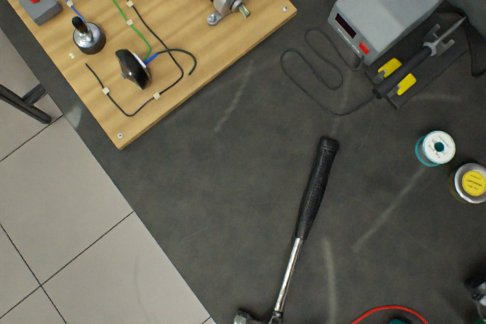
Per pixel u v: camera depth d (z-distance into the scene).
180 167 0.721
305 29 0.774
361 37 0.717
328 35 0.772
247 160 0.725
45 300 1.527
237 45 0.747
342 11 0.717
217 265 0.690
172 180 0.717
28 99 1.451
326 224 0.705
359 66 0.751
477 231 0.706
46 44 0.744
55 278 1.542
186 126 0.736
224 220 0.705
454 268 0.694
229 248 0.696
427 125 0.741
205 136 0.733
